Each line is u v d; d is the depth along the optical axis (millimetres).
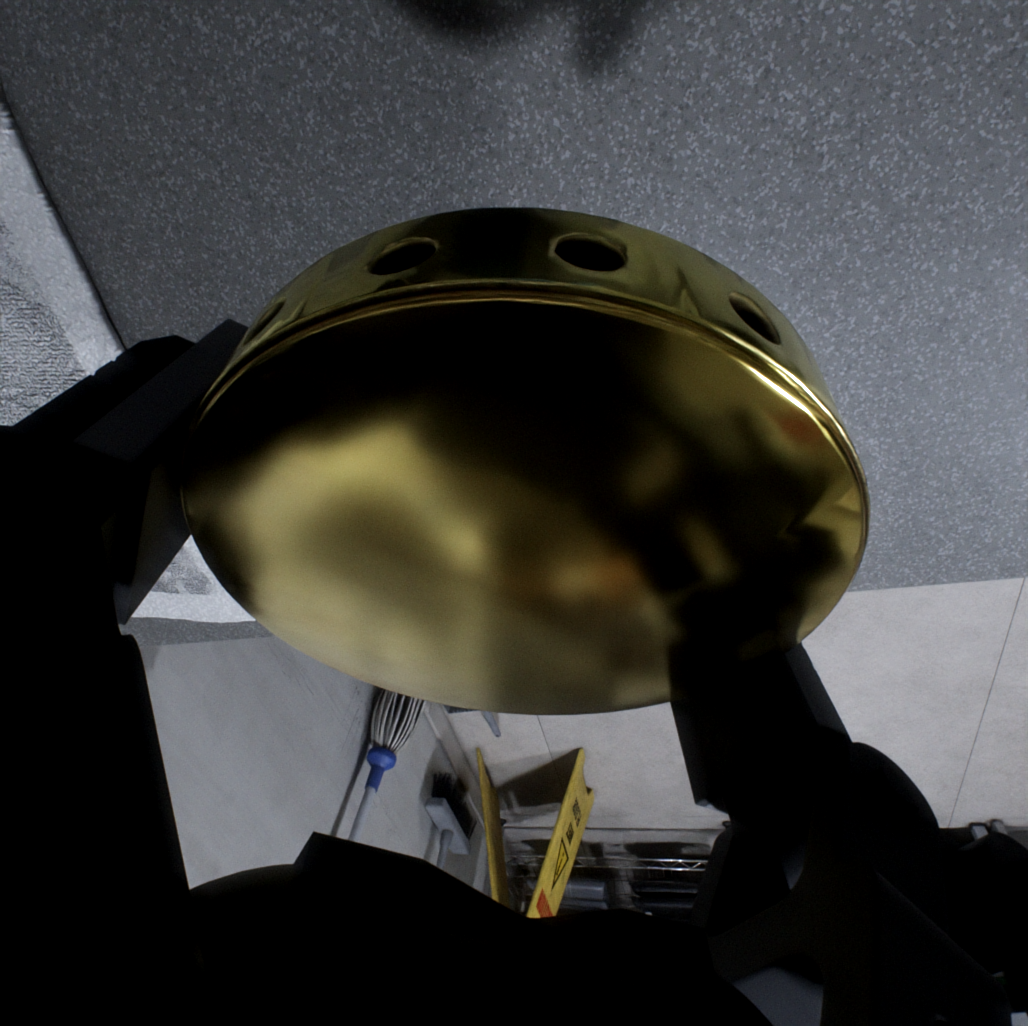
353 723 1378
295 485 57
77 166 208
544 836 2240
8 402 265
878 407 216
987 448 219
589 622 69
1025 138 166
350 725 1364
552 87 175
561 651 75
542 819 2169
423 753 1717
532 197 193
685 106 173
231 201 207
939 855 61
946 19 154
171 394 61
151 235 219
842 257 190
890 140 171
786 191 182
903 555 251
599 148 183
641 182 186
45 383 258
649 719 1748
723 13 160
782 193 182
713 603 65
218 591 319
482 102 180
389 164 194
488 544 59
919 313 196
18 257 226
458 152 189
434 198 198
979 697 1508
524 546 59
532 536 58
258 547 65
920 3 153
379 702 1439
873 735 1649
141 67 188
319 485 56
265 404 50
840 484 52
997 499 230
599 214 193
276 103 188
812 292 197
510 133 184
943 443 220
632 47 167
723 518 55
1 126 199
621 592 64
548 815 2147
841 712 1614
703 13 161
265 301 227
